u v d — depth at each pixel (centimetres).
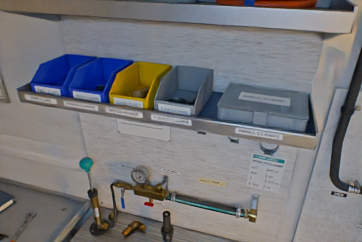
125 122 97.8
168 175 103.9
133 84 81.7
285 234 103.3
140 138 99.4
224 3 52.6
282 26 46.5
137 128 97.5
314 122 60.7
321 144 80.6
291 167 87.1
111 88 71.2
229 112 64.6
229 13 47.9
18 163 130.6
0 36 98.6
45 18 80.5
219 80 80.6
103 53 87.5
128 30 81.5
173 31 77.7
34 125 115.1
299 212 96.8
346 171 82.3
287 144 59.7
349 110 70.0
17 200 129.3
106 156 108.7
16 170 133.6
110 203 121.6
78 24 85.3
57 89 75.0
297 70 73.0
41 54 97.1
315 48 69.3
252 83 78.1
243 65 76.5
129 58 85.7
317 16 44.3
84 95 73.3
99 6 54.2
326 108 77.3
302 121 60.0
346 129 73.1
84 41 87.5
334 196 87.4
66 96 76.0
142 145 100.7
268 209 97.7
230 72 78.5
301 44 69.8
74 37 87.8
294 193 93.7
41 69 79.4
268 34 70.9
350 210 88.1
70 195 129.7
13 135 122.0
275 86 76.7
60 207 125.9
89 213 132.8
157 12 51.4
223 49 76.0
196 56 79.2
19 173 134.1
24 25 93.4
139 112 67.1
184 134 93.1
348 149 78.9
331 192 87.0
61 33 90.8
